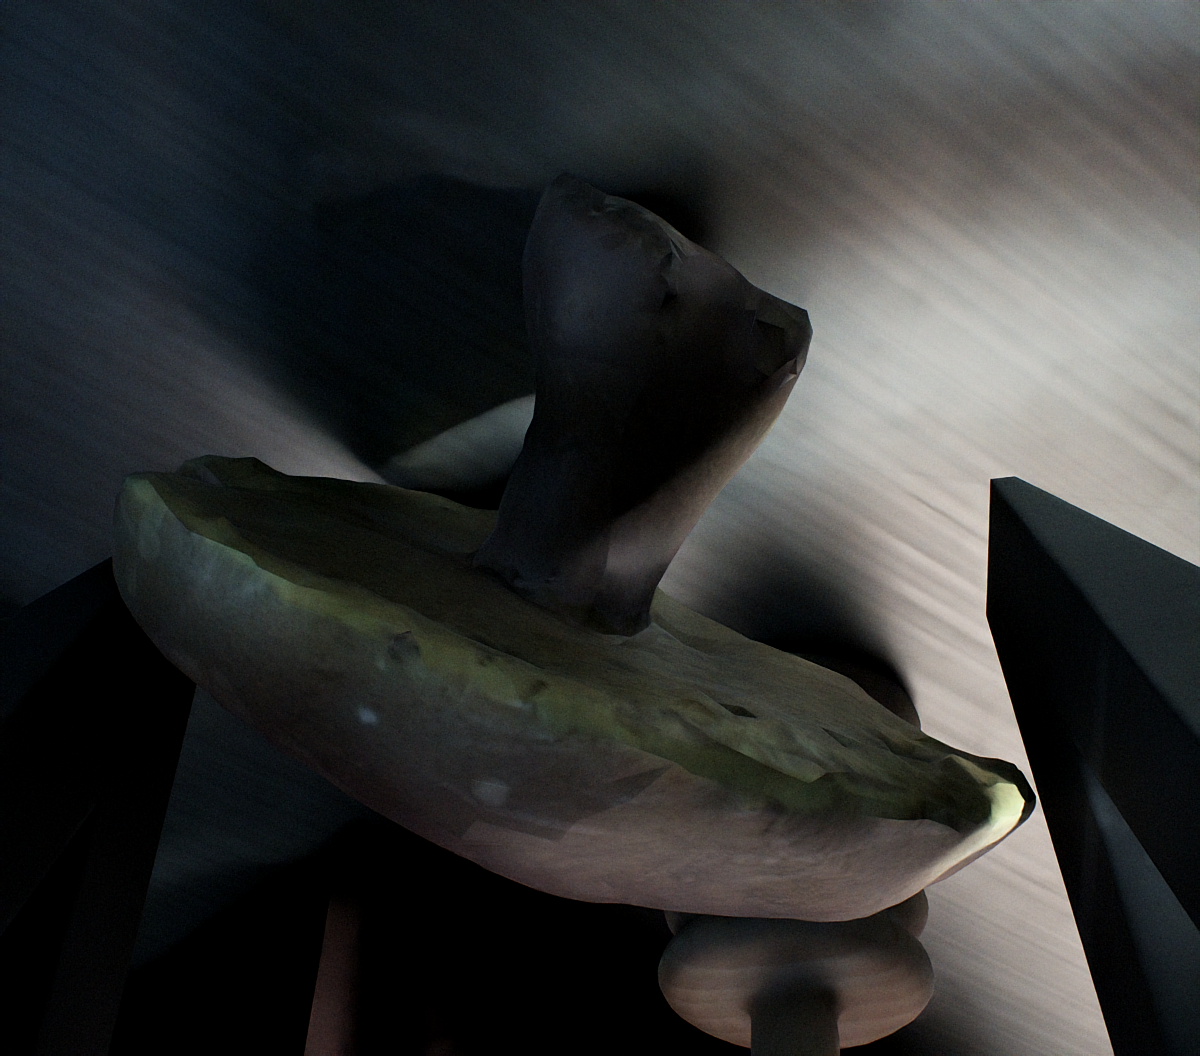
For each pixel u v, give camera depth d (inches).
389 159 4.85
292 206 4.99
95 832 4.38
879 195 4.86
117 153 4.88
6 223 5.08
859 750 4.09
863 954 5.68
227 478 4.72
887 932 5.69
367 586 3.98
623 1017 7.61
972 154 4.75
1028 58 4.53
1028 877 7.26
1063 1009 8.03
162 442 5.69
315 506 4.64
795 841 3.85
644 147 4.79
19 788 4.00
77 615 4.43
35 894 4.28
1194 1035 3.89
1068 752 4.35
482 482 5.75
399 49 4.60
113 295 5.25
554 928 7.74
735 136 4.75
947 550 5.87
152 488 4.00
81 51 4.66
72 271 5.20
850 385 5.37
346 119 4.77
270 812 7.19
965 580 5.98
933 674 6.35
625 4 4.48
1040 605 4.44
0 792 3.92
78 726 4.30
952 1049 8.35
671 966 5.85
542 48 4.58
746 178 4.84
